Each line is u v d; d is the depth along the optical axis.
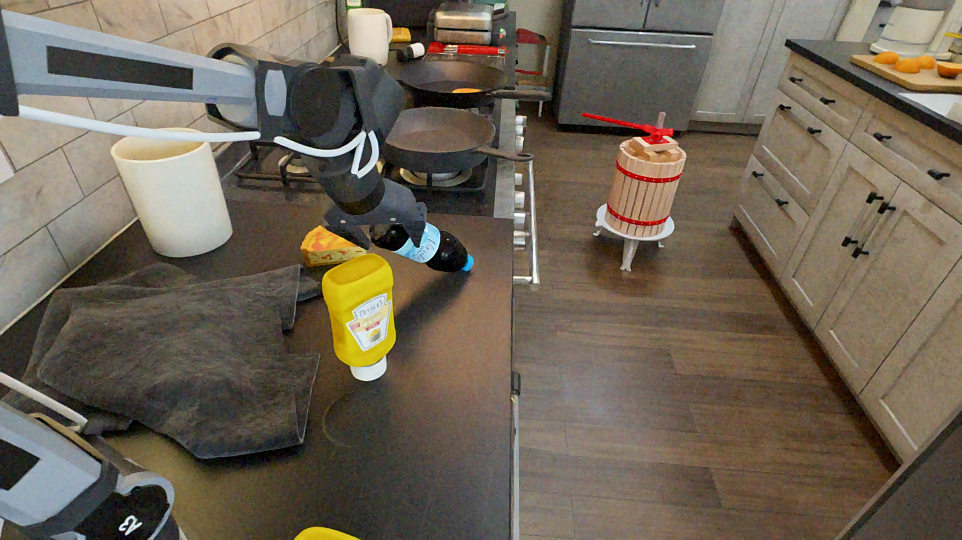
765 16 3.290
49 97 0.671
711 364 1.892
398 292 0.718
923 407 1.422
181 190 0.709
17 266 0.643
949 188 1.388
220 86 0.310
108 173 0.781
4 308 0.630
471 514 0.465
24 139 0.640
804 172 2.044
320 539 0.302
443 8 1.833
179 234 0.741
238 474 0.489
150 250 0.777
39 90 0.234
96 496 0.295
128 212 0.829
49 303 0.613
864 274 1.673
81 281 0.712
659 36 3.258
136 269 0.739
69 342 0.537
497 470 0.502
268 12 1.263
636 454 1.574
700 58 3.319
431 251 0.683
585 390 1.770
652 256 2.453
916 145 1.508
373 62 0.433
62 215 0.704
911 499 0.783
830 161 1.879
